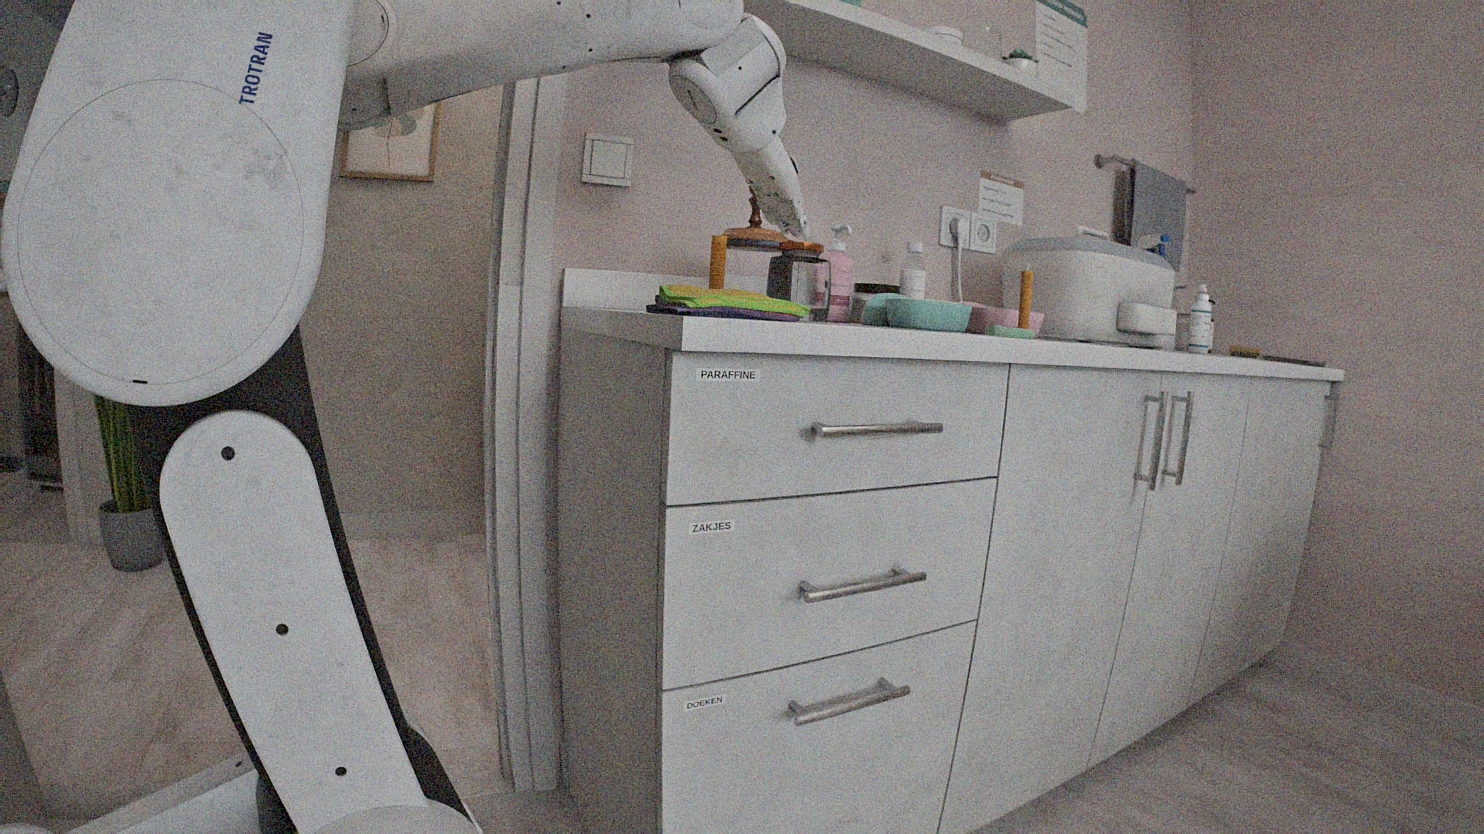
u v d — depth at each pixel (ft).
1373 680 4.530
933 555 2.730
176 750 3.193
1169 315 3.882
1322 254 5.125
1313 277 5.217
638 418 2.340
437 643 5.335
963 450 2.729
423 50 1.477
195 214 0.774
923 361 2.559
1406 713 4.211
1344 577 4.917
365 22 1.397
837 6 3.280
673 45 1.827
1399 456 4.538
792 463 2.333
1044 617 3.194
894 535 2.608
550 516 3.592
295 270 0.887
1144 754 4.289
